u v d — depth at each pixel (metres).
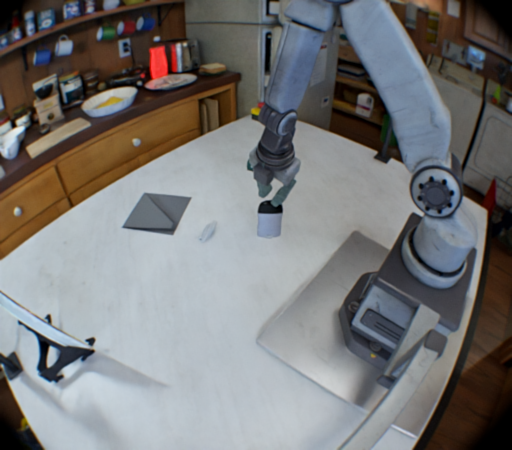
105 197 0.904
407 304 0.374
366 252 0.715
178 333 0.575
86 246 0.745
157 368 0.513
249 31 1.264
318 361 0.514
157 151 1.277
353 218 0.832
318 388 0.487
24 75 1.000
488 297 1.390
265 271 0.698
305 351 0.531
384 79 0.292
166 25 1.501
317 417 0.442
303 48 0.328
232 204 0.873
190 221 0.821
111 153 1.092
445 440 0.807
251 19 1.208
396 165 1.059
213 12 1.316
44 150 0.840
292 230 0.797
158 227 0.773
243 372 0.517
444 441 0.805
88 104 1.084
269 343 0.546
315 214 0.843
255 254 0.736
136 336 0.563
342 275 0.665
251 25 1.234
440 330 0.353
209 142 1.152
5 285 0.617
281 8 1.074
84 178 1.043
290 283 0.672
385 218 0.833
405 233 0.463
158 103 1.136
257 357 0.541
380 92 0.308
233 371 0.518
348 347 0.525
